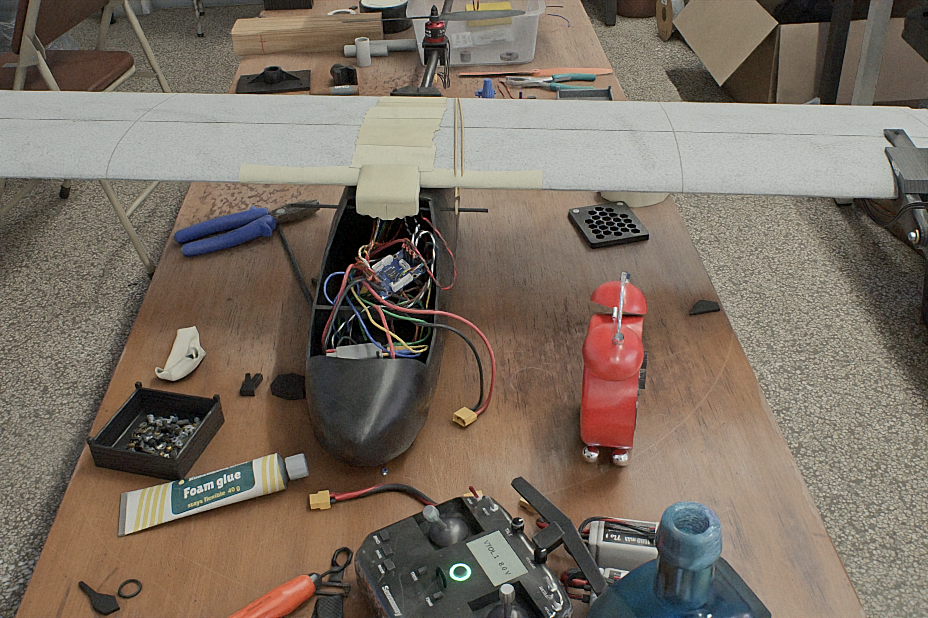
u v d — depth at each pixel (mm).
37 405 2109
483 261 1150
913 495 1788
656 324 1031
